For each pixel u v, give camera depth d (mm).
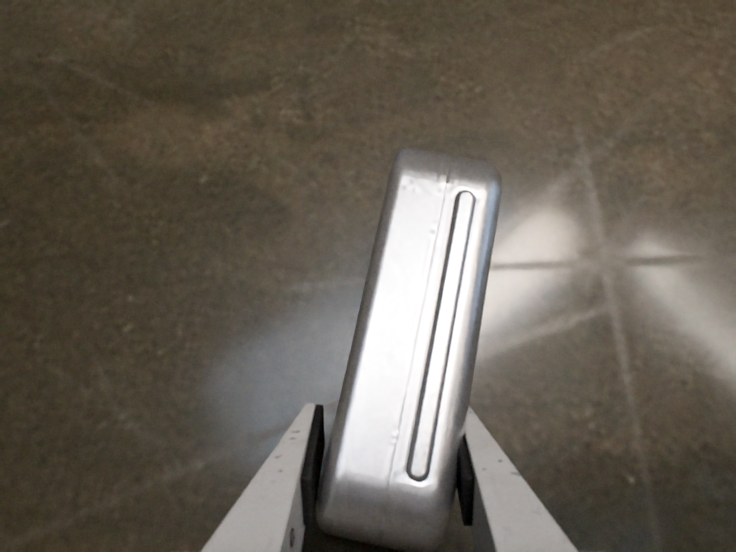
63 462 197
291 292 215
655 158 230
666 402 200
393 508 133
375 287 149
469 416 150
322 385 204
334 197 226
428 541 135
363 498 134
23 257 220
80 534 190
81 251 221
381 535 136
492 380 203
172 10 256
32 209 227
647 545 186
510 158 231
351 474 135
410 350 143
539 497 191
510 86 241
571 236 220
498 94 240
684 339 207
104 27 254
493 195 157
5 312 214
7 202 228
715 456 195
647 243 219
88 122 239
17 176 231
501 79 242
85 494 194
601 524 189
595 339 208
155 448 198
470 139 234
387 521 134
